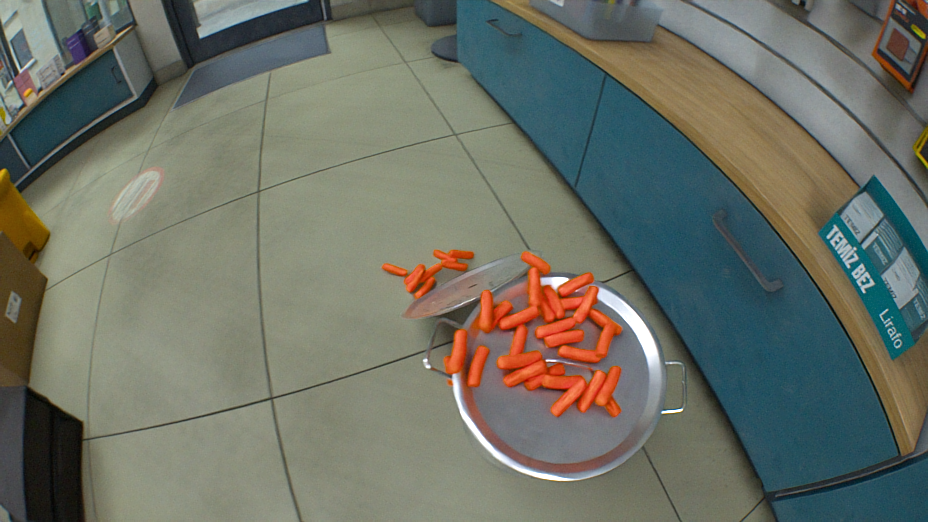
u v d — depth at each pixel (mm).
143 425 506
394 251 787
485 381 425
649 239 598
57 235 824
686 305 545
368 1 1797
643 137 531
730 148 399
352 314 695
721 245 442
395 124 1078
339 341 660
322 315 691
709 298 489
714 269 466
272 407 573
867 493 184
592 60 568
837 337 270
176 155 1048
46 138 1027
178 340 634
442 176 931
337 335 667
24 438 249
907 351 202
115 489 400
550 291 482
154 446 485
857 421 230
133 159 1067
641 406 400
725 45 577
